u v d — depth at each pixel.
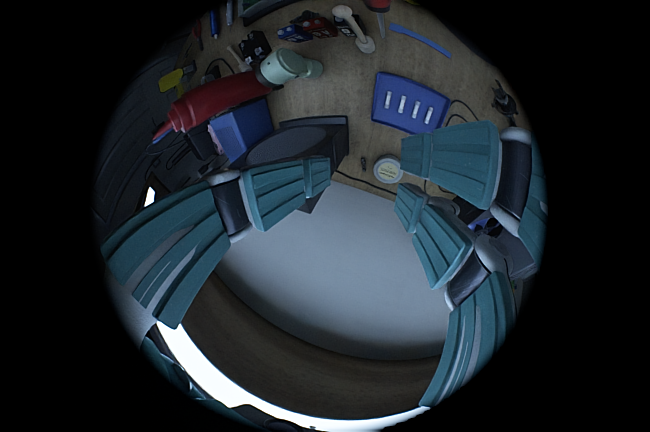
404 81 0.069
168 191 0.282
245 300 0.151
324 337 0.120
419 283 0.149
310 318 0.140
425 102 0.075
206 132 0.269
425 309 0.117
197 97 0.051
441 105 0.063
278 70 0.061
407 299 0.138
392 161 0.158
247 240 0.216
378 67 0.070
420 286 0.146
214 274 0.163
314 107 0.158
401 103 0.094
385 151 0.170
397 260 0.181
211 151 0.326
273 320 0.136
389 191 0.228
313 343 0.114
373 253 0.194
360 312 0.140
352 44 0.052
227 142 0.188
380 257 0.188
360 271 0.179
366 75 0.087
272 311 0.145
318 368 0.057
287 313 0.144
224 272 0.177
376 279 0.168
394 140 0.147
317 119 0.166
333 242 0.210
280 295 0.161
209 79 0.098
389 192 0.229
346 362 0.075
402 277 0.163
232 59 0.077
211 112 0.083
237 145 0.184
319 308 0.149
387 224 0.222
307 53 0.077
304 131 0.160
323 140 0.123
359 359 0.083
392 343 0.095
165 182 0.462
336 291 0.164
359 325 0.127
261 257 0.198
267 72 0.062
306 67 0.079
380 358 0.081
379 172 0.188
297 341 0.108
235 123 0.139
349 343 0.110
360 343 0.107
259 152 0.143
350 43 0.051
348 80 0.103
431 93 0.060
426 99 0.071
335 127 0.148
